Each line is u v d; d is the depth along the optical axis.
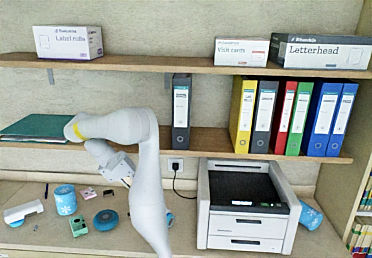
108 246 1.132
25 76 1.337
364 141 1.070
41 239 1.160
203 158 1.337
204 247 1.112
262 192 1.178
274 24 1.174
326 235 1.218
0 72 1.337
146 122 0.632
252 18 1.170
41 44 1.046
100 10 1.195
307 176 1.460
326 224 1.285
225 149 1.140
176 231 1.221
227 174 1.311
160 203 0.643
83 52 1.045
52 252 1.153
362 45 0.944
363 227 1.184
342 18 1.148
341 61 0.968
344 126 1.039
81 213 1.321
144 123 0.627
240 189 1.196
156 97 1.338
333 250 1.138
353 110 1.153
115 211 1.340
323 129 1.045
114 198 1.437
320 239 1.194
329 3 1.129
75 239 1.164
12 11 1.220
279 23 1.171
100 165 0.993
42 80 1.340
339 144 1.070
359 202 1.114
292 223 1.035
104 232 1.206
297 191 1.481
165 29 1.210
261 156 1.108
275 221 1.036
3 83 1.359
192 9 1.171
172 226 1.250
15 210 1.223
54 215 1.303
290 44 0.953
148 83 1.312
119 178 1.011
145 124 0.629
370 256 1.247
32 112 1.413
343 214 1.194
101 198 1.435
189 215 1.324
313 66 0.979
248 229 1.060
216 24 1.188
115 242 1.153
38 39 1.040
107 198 1.436
